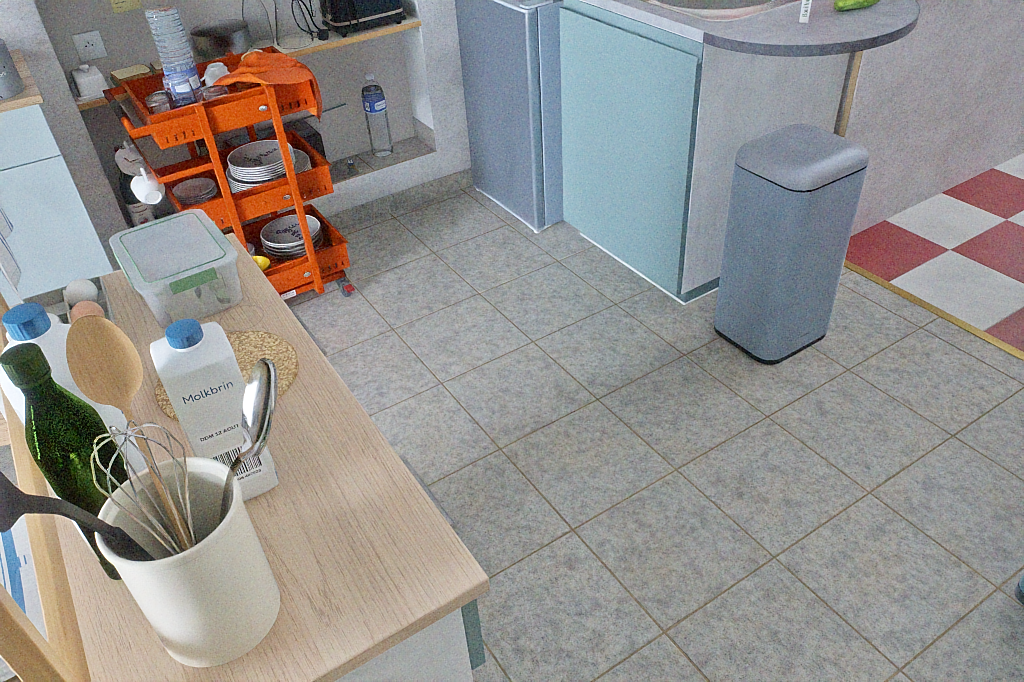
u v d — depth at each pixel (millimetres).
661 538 1896
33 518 771
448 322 2623
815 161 2003
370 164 3137
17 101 1939
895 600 1732
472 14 2796
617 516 1956
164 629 672
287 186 2424
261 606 710
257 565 697
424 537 805
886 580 1771
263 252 2825
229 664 708
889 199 2902
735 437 2140
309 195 2504
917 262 2732
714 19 2094
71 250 2196
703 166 2290
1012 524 1868
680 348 2446
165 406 971
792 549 1850
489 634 1726
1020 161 3252
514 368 2419
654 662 1653
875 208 2880
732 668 1633
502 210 3190
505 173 3041
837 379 2294
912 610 1710
